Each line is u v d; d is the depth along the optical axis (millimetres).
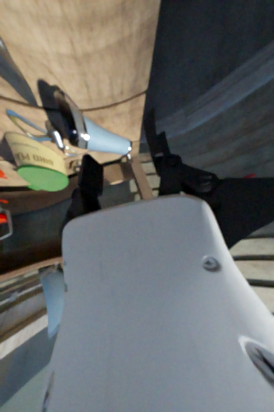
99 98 278
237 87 672
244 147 655
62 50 243
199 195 51
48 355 926
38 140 323
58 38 238
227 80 679
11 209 518
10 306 517
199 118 662
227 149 653
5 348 452
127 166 553
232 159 640
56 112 287
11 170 422
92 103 281
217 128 679
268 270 552
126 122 328
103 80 264
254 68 678
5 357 848
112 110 297
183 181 52
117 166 553
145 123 60
